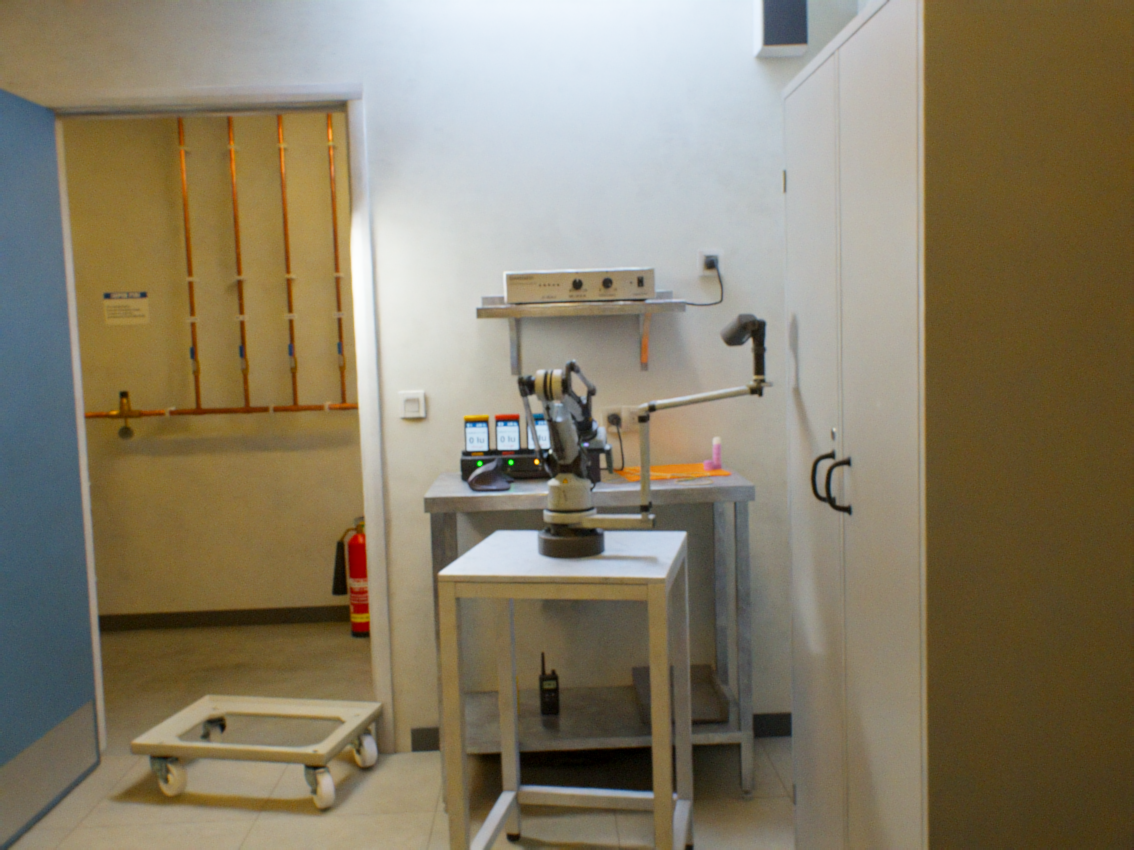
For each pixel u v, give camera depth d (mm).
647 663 3502
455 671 2362
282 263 4993
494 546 2631
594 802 2809
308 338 5024
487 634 3481
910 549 1668
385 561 3440
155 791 3266
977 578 1607
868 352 1846
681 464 3411
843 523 2041
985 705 1624
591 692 3414
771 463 3457
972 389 1583
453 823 2395
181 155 4858
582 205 3374
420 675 3487
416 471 3431
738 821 2938
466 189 3361
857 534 1950
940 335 1575
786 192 2411
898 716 1756
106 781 3354
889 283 1723
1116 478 1599
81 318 4992
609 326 3408
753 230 3393
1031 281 1572
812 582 2297
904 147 1633
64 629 3262
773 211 3390
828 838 2241
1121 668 1624
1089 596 1613
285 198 4887
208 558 5099
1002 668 1620
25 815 3010
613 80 3345
